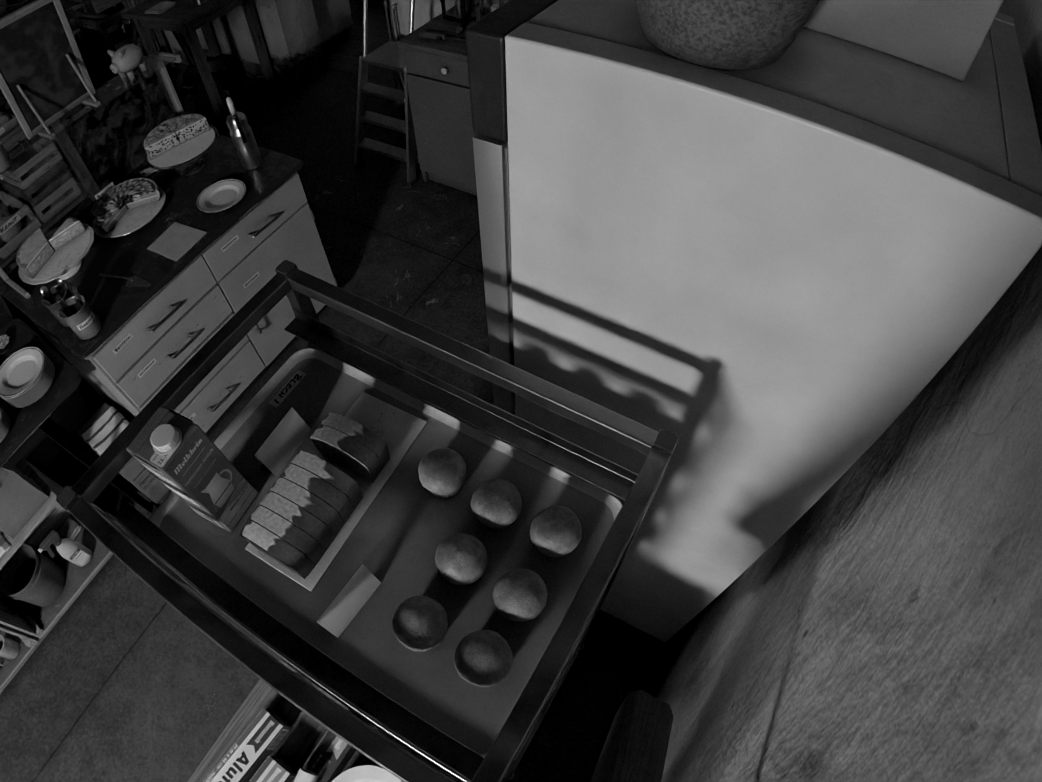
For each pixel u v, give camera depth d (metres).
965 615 0.408
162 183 2.098
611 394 0.968
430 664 0.702
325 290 0.830
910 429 0.733
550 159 0.670
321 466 0.771
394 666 0.700
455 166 3.062
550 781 1.683
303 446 0.875
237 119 1.920
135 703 1.785
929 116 0.503
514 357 1.036
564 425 1.125
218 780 0.995
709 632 1.474
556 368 0.994
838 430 0.751
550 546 0.735
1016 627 0.335
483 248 0.858
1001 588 0.375
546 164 0.679
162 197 2.006
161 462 0.642
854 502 0.840
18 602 1.890
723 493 1.016
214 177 2.097
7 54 1.430
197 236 1.904
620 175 0.638
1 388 1.529
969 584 0.425
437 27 2.673
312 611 0.738
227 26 3.811
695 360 0.801
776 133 0.507
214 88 3.545
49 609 1.903
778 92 0.510
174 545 0.717
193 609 0.580
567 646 0.561
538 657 0.705
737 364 0.764
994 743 0.297
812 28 0.599
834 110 0.496
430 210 3.156
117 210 1.927
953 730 0.345
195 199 2.026
